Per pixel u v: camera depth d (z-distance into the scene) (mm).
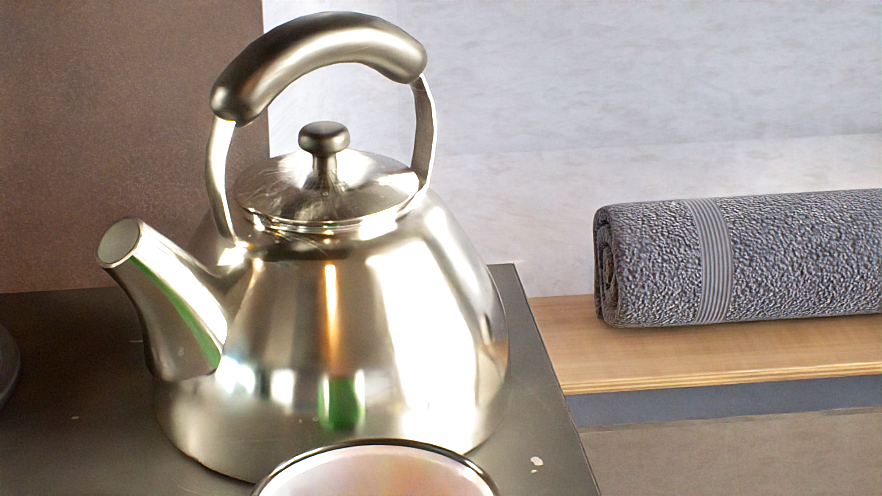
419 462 612
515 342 848
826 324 1044
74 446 764
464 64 1122
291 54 706
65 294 903
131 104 865
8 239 894
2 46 842
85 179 882
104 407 795
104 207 891
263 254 719
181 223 901
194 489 731
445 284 735
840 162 1187
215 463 736
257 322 715
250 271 720
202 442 738
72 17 839
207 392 727
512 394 801
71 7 836
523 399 797
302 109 1095
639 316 999
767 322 1048
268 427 717
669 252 984
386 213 728
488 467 744
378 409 714
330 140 736
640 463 1012
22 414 790
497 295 775
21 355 842
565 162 1165
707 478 1023
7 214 887
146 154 879
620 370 995
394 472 617
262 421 717
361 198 729
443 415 730
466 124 1144
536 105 1143
